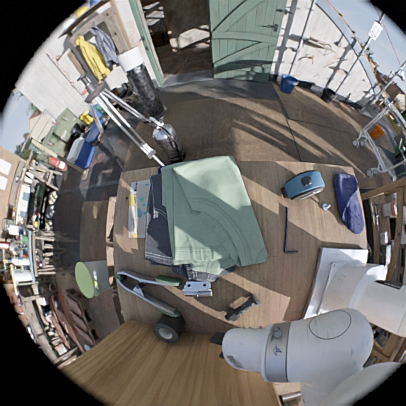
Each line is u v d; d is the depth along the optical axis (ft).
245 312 0.610
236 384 0.174
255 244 0.683
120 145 4.198
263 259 0.680
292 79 4.645
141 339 0.378
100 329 1.984
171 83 5.369
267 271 0.683
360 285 0.380
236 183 0.756
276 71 4.878
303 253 0.708
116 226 0.727
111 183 3.739
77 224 3.247
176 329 0.455
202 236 0.656
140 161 3.932
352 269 0.510
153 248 0.681
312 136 4.357
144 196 0.787
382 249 2.375
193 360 0.317
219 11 1.661
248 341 0.264
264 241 0.730
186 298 0.629
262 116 4.511
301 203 0.792
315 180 0.598
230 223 0.679
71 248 2.929
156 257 0.672
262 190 0.810
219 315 0.603
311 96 5.289
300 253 0.709
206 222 0.661
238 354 0.234
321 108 5.014
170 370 0.218
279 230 0.747
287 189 0.739
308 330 0.213
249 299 0.597
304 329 0.225
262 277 0.674
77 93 2.965
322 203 0.794
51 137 2.546
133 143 4.158
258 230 0.706
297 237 0.736
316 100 5.211
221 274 0.663
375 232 2.677
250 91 5.055
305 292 0.636
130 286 0.592
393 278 2.549
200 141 4.123
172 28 4.956
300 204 0.790
